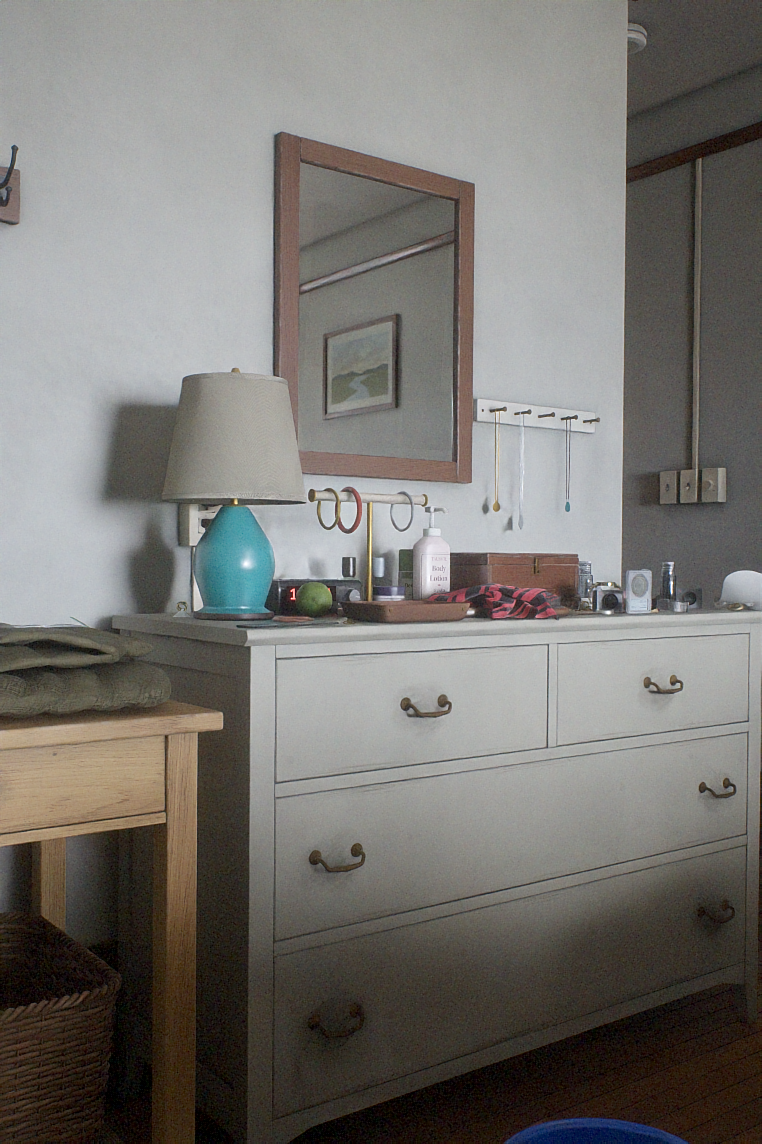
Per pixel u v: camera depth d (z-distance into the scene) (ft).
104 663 4.910
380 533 7.755
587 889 6.695
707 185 12.718
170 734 4.723
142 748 4.761
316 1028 5.550
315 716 5.525
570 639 6.571
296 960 5.483
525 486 8.563
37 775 4.494
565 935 6.591
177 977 4.861
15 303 6.236
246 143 7.083
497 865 6.261
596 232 8.981
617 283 9.136
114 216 6.571
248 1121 5.333
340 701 5.612
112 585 6.600
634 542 13.580
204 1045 5.734
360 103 7.598
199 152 6.890
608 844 6.798
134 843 6.417
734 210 12.429
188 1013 4.895
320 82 7.404
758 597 7.640
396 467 7.731
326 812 5.573
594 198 8.961
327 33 7.431
